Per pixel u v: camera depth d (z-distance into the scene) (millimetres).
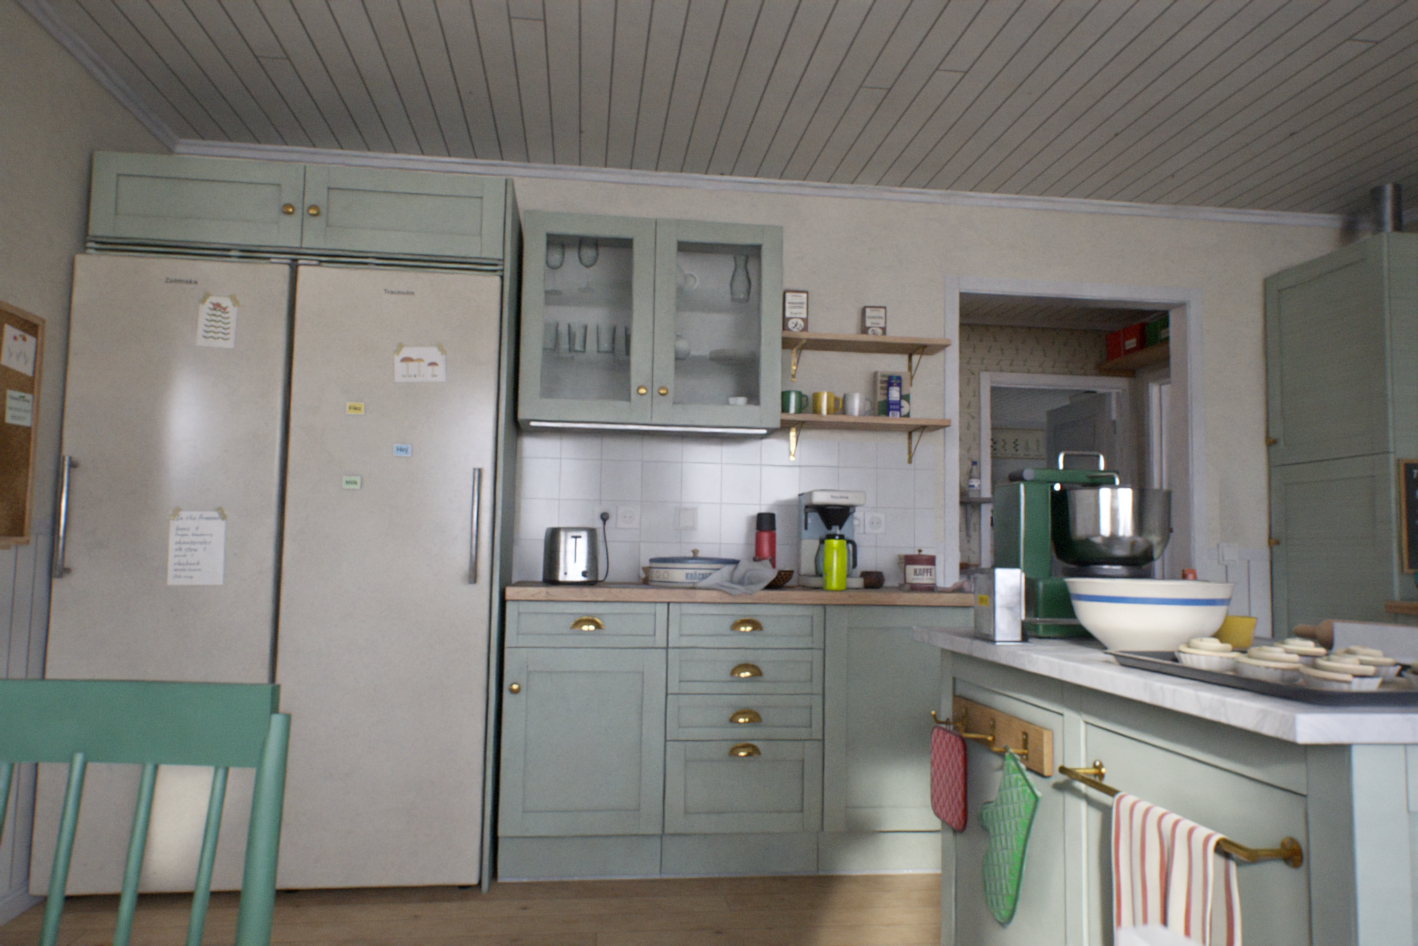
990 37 2781
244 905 916
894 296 3913
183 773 2839
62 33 2825
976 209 3983
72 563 2844
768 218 3873
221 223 3013
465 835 2920
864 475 3833
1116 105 3182
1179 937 358
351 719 2905
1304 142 3439
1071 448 6654
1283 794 1145
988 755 1957
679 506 3735
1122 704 1469
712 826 3098
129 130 3279
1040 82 3037
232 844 2840
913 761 3200
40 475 2800
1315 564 3769
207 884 933
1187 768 1324
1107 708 1510
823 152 3589
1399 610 3323
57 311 2865
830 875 3190
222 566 2892
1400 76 2970
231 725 952
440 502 2983
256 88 3180
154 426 2899
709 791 3112
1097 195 3964
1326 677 1150
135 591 2859
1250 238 4123
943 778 2030
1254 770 1183
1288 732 1036
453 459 2998
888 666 3213
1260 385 4078
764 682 3152
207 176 3018
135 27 2824
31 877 2772
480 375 3027
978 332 5978
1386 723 1035
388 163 3691
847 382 3863
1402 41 2773
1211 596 1558
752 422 3466
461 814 2923
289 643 2900
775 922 2774
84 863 2790
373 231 3067
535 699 3068
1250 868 1197
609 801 3072
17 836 2744
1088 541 1976
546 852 3092
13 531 2654
